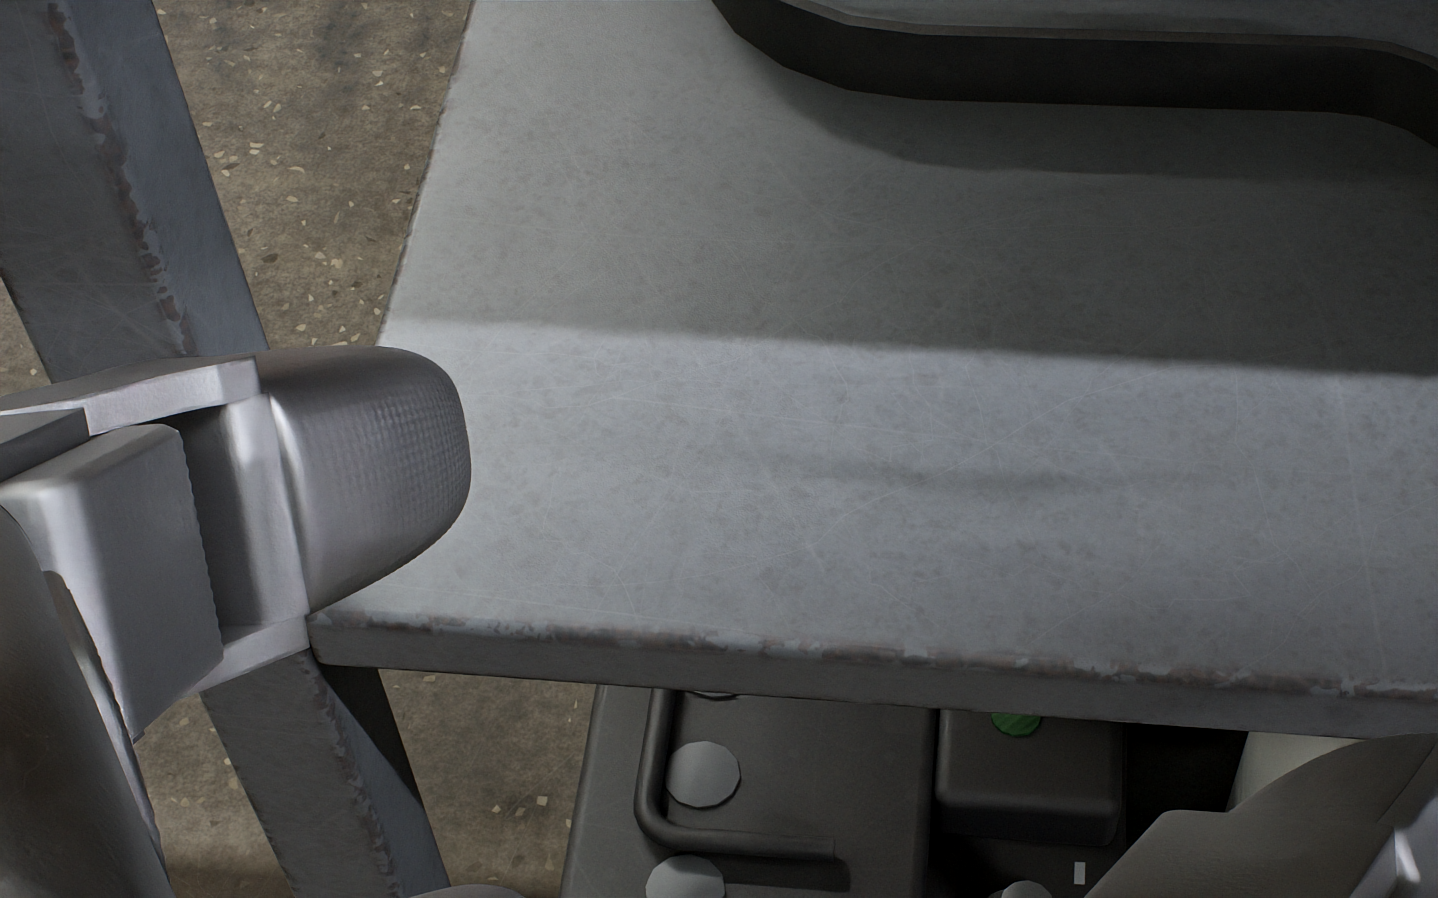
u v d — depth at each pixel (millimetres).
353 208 1203
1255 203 489
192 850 970
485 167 504
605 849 640
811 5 503
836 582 432
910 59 503
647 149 505
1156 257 480
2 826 85
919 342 468
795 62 517
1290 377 459
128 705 149
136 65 332
